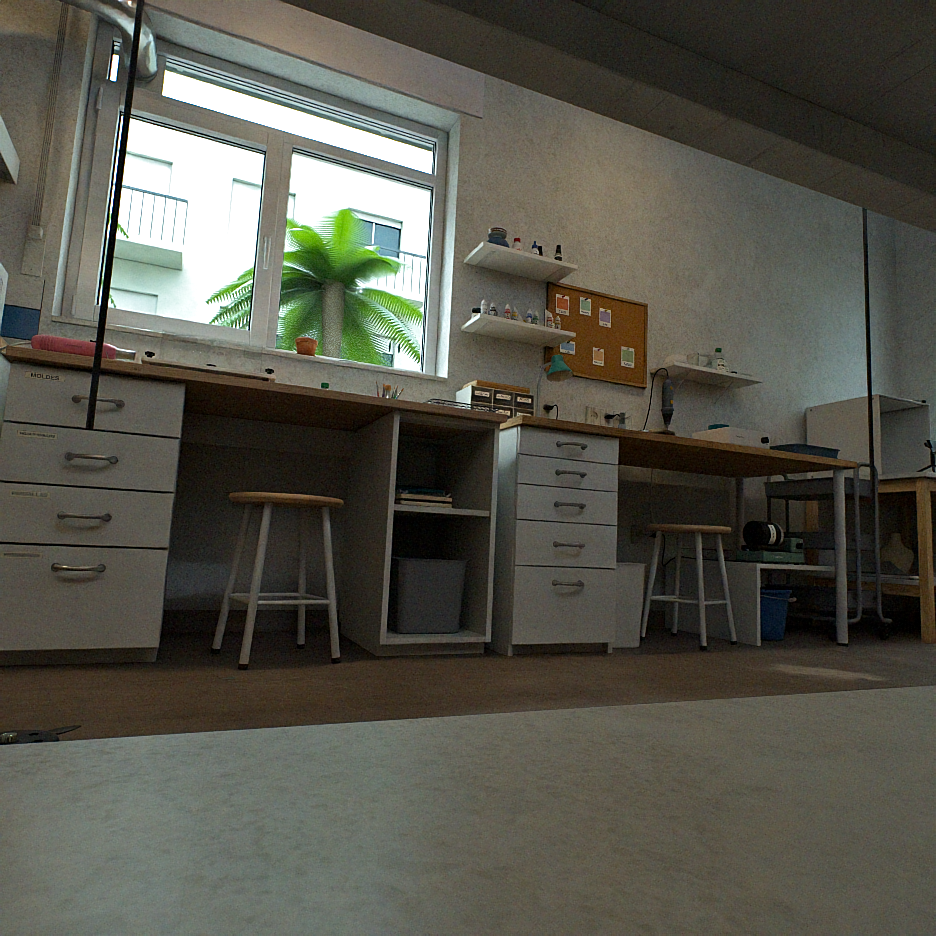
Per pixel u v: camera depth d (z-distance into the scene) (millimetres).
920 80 564
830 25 510
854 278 3837
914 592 2925
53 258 2136
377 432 2115
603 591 2164
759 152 598
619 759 336
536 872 216
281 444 2286
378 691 1471
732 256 3435
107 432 1636
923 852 244
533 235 2926
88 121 2344
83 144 2330
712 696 1583
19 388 1567
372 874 209
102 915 180
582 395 2956
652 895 205
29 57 2161
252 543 2310
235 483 2305
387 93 2715
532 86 526
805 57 544
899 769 342
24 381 1572
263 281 2531
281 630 2313
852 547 2859
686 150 3367
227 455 2303
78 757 302
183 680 1488
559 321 2751
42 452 1574
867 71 556
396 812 258
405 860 220
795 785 310
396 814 256
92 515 1568
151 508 1661
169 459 1689
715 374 3102
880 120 617
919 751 376
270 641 2085
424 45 488
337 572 2425
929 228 718
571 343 2941
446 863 219
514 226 2888
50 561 1561
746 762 341
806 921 194
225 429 2214
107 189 2333
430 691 1495
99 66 2376
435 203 2893
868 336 786
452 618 2043
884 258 3974
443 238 2885
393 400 1924
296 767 303
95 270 2293
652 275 3194
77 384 1618
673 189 3304
